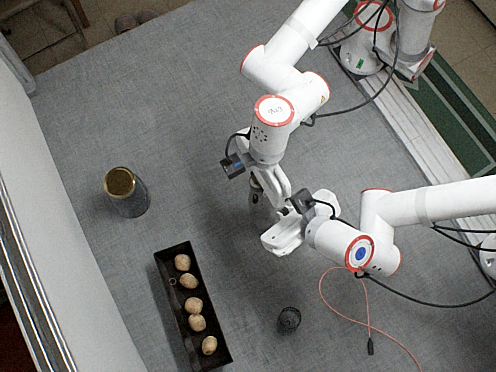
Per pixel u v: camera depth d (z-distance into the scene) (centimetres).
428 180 151.2
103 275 145.8
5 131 115.3
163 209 152.7
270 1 179.6
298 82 106.9
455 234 148.7
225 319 141.2
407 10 115.1
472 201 97.8
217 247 148.5
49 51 260.1
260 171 117.4
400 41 134.1
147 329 140.3
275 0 179.7
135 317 141.5
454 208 100.7
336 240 104.4
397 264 112.1
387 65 164.1
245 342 138.9
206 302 142.9
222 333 132.3
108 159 158.7
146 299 143.3
